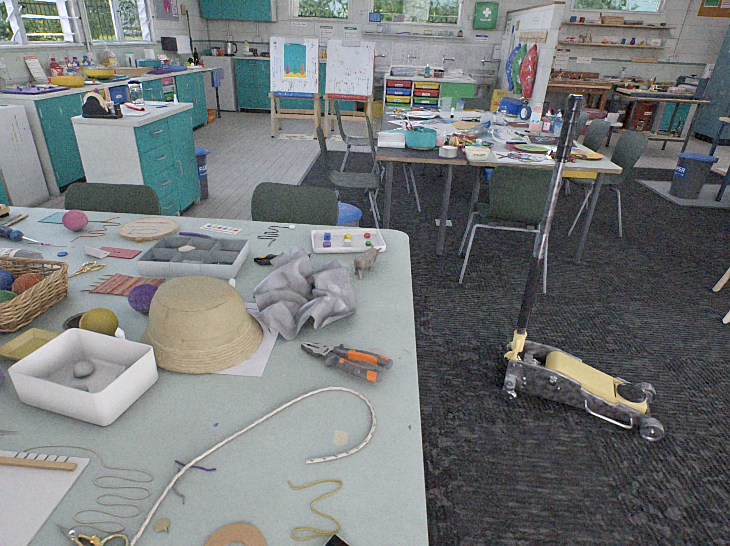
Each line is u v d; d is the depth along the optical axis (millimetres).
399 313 1061
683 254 3150
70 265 1201
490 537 1297
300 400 797
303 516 606
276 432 731
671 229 3577
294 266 1053
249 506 616
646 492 1450
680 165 4280
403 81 5501
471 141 3012
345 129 6740
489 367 1972
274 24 7591
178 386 815
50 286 996
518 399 1803
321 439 723
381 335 980
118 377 728
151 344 871
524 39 6221
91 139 2663
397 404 798
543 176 2240
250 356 897
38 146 3481
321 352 895
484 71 7724
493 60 7551
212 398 792
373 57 5776
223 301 861
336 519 605
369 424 755
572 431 1666
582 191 4403
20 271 1066
